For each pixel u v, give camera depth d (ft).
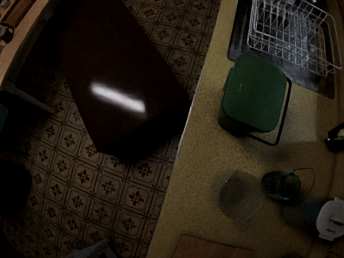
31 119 5.089
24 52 3.332
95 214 4.479
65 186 4.633
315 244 1.667
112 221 4.453
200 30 5.910
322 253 1.452
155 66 3.960
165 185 4.750
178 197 1.914
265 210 1.874
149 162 4.890
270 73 1.627
